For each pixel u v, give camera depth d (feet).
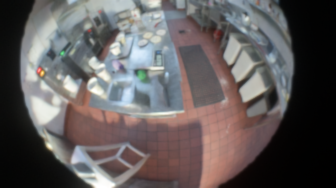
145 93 1.592
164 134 3.101
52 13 2.149
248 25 2.744
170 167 1.781
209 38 6.920
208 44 6.407
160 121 3.573
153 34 2.975
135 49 2.574
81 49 5.125
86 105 4.576
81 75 5.901
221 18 4.695
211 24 7.130
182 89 4.474
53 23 2.781
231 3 3.809
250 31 2.331
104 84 1.901
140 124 3.589
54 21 2.834
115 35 11.008
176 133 3.035
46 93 2.114
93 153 2.087
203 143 2.345
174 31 8.539
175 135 2.977
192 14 9.453
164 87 1.551
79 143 2.319
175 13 12.631
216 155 1.579
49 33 2.586
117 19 10.614
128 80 1.475
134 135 3.207
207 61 5.304
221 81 4.163
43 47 2.112
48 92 2.379
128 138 3.101
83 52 5.353
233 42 3.421
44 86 2.054
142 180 1.041
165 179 1.176
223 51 5.596
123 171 1.542
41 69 1.375
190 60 5.650
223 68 4.671
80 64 4.973
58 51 4.007
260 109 1.306
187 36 7.589
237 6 3.312
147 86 1.686
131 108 1.427
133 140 3.019
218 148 1.838
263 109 1.086
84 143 2.465
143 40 2.746
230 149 1.432
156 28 3.265
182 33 8.053
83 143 2.439
